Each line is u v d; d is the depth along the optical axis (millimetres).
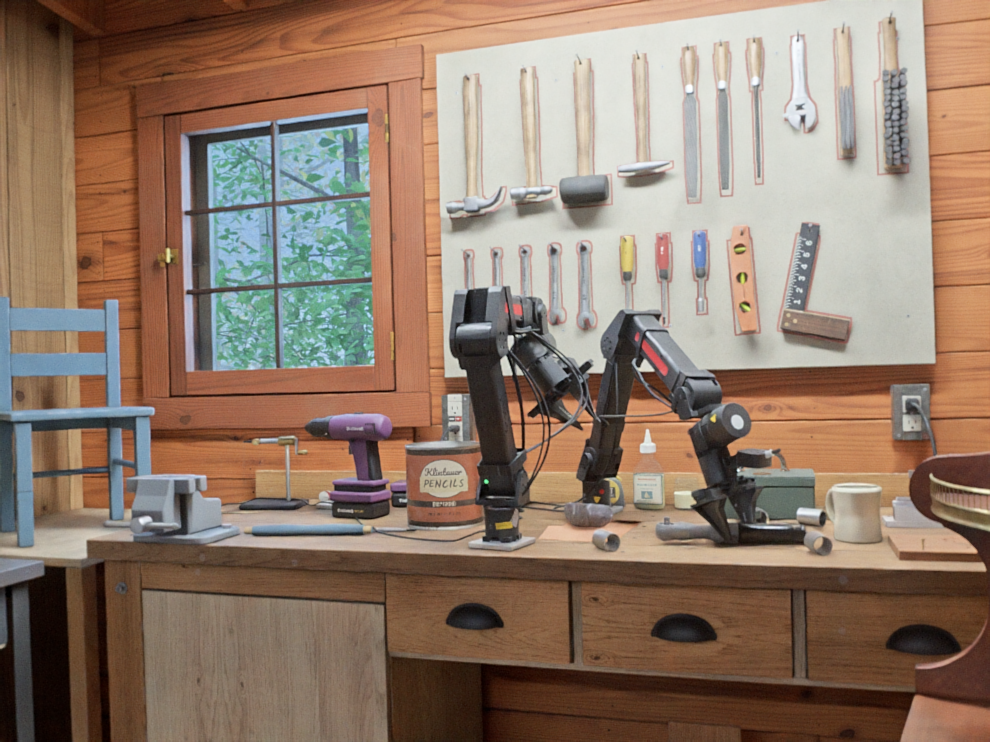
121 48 2431
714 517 1485
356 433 1889
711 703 1967
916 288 1806
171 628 1689
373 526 1722
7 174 2256
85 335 2473
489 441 1511
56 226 2407
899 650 1288
